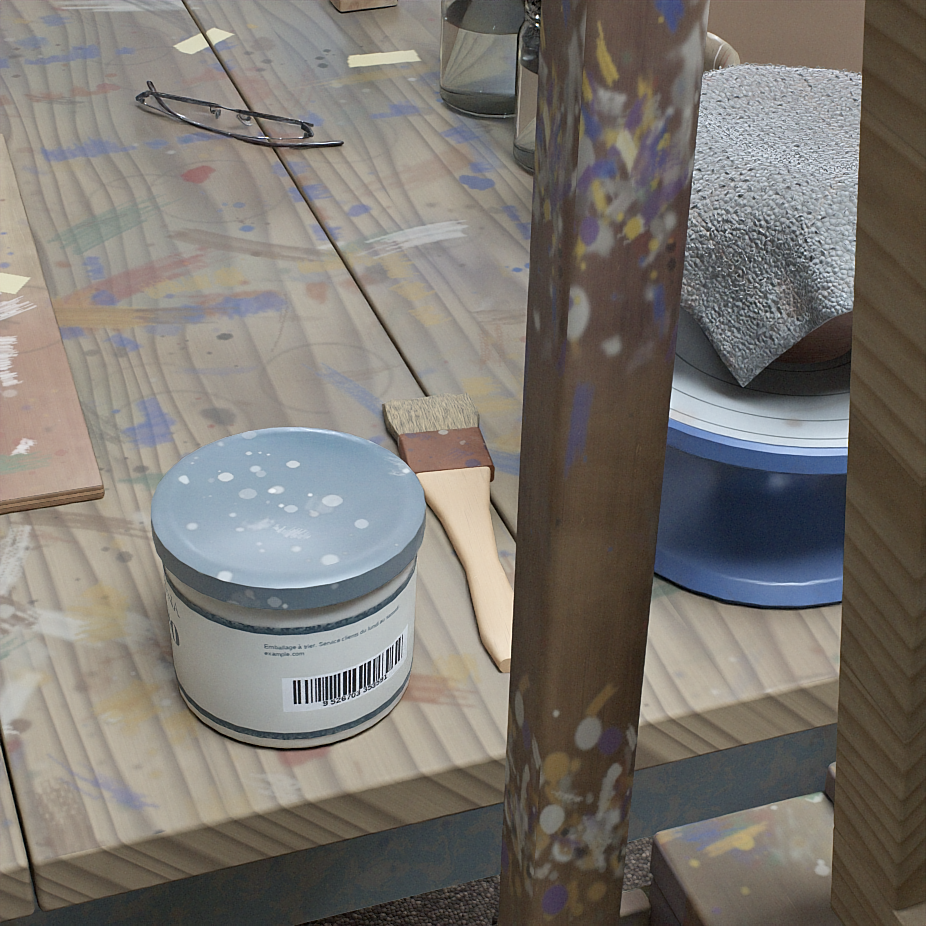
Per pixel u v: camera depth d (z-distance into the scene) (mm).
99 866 765
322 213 1190
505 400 1025
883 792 578
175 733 813
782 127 847
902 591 527
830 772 685
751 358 819
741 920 644
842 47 1995
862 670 568
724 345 822
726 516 910
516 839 615
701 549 899
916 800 569
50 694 830
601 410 513
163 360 1049
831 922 644
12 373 1019
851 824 610
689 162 481
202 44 1395
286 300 1104
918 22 436
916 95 446
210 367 1045
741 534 903
